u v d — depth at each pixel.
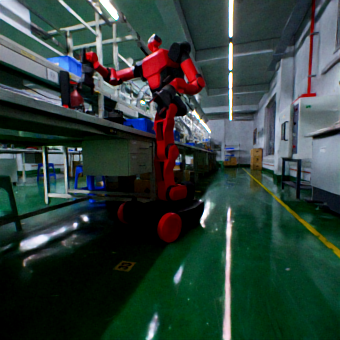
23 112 0.701
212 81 7.201
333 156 1.699
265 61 5.710
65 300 0.788
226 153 12.908
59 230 1.554
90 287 0.866
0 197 2.902
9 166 4.178
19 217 1.402
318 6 3.316
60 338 0.624
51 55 5.300
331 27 2.867
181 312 0.724
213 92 7.938
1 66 1.439
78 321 0.687
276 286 0.868
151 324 0.673
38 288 0.863
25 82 6.718
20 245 1.290
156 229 1.321
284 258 1.107
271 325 0.668
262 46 4.674
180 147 2.927
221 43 4.794
